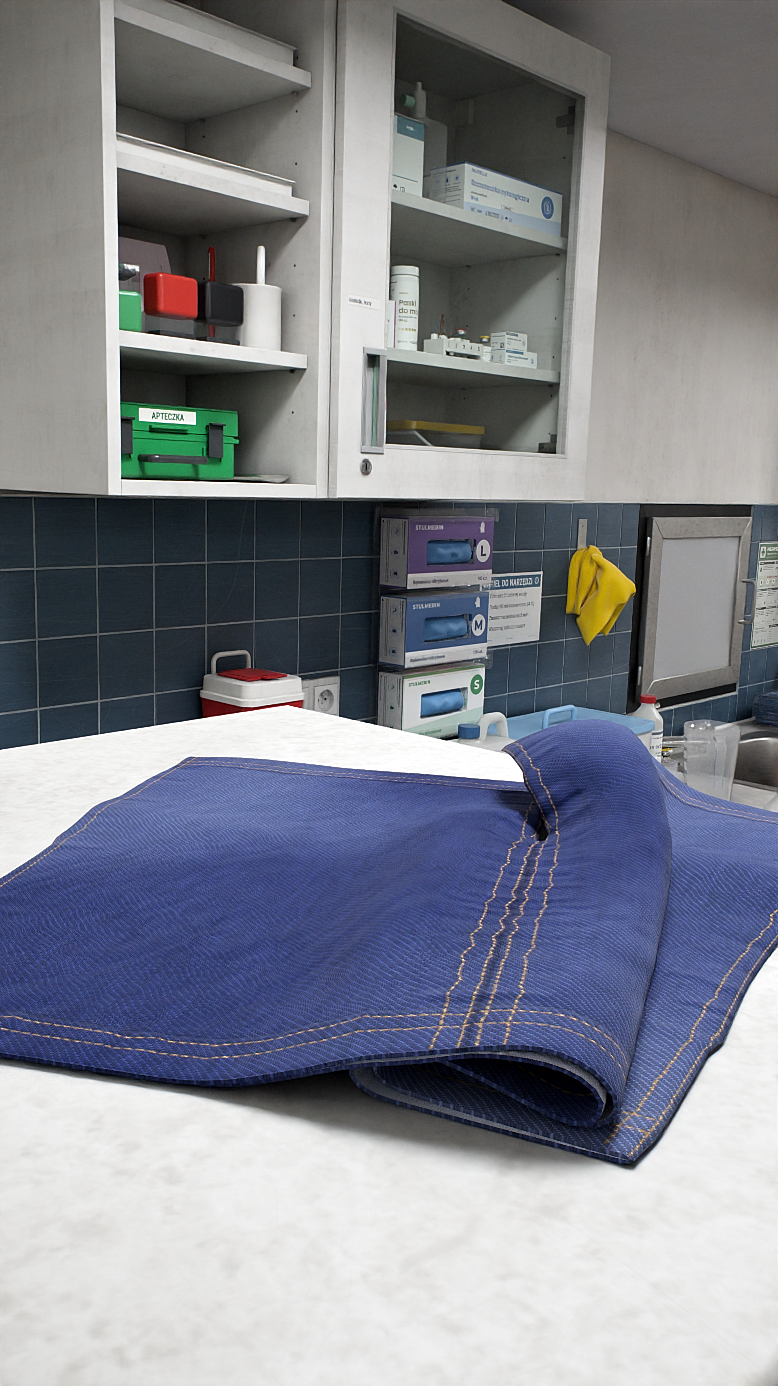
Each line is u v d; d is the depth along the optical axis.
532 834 0.455
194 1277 0.208
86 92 1.329
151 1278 0.207
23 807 0.491
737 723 3.297
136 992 0.314
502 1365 0.190
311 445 1.620
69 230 1.381
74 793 0.515
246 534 1.932
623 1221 0.227
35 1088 0.269
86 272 1.367
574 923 0.324
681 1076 0.279
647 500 2.818
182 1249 0.215
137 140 1.402
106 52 1.307
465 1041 0.255
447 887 0.353
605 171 2.511
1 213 1.476
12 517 1.629
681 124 2.455
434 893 0.346
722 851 0.446
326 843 0.445
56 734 1.728
